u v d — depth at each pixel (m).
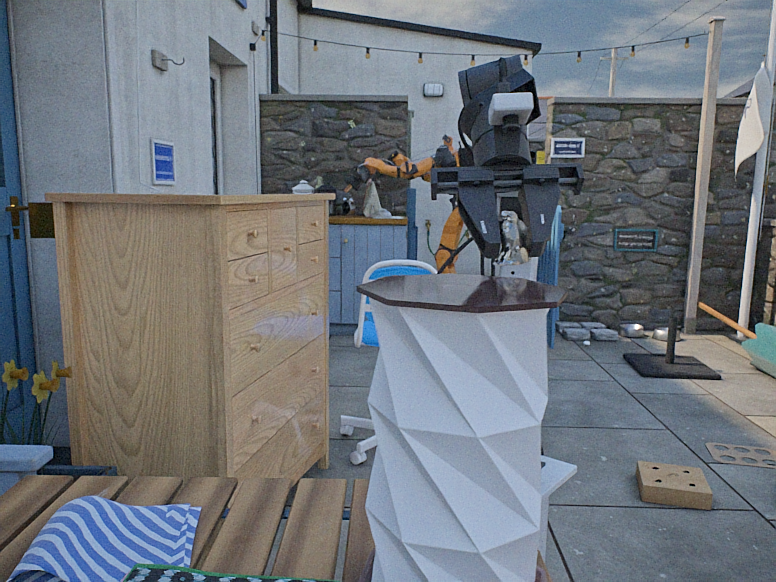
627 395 3.420
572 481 2.398
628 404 3.275
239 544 0.623
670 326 3.895
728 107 4.753
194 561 0.597
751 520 2.129
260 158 4.929
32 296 2.541
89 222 1.612
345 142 4.885
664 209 4.891
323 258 2.330
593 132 4.814
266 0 5.037
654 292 4.999
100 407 1.694
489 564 0.453
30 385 2.557
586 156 4.845
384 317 0.479
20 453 1.057
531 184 0.613
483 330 0.423
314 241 2.222
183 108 3.238
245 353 1.701
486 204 0.602
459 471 0.458
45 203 2.490
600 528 2.066
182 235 1.563
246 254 1.678
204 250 1.557
